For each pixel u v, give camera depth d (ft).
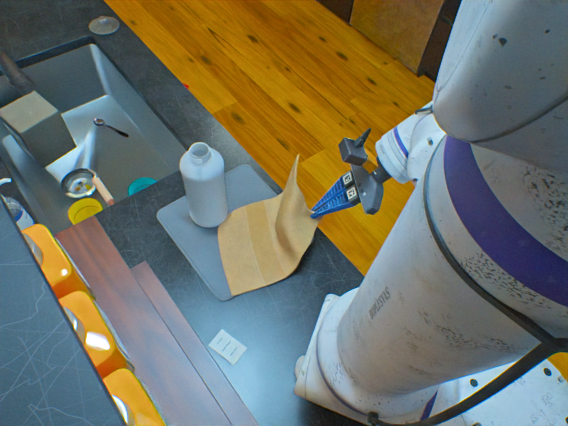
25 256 0.529
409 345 0.946
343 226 6.727
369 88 8.511
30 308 0.494
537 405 1.799
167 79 4.108
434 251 0.661
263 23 9.454
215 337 2.798
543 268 0.483
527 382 1.848
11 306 0.494
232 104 8.035
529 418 1.769
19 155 4.457
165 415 1.859
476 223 0.535
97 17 4.561
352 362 1.468
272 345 2.802
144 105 4.157
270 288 3.017
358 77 8.670
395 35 8.618
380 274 0.965
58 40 4.320
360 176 2.753
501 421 1.756
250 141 7.565
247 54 8.847
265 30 9.322
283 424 2.554
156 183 3.444
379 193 2.661
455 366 0.908
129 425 1.466
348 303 1.758
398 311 0.892
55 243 1.929
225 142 3.723
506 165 0.452
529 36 0.254
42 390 0.448
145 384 1.972
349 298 1.781
